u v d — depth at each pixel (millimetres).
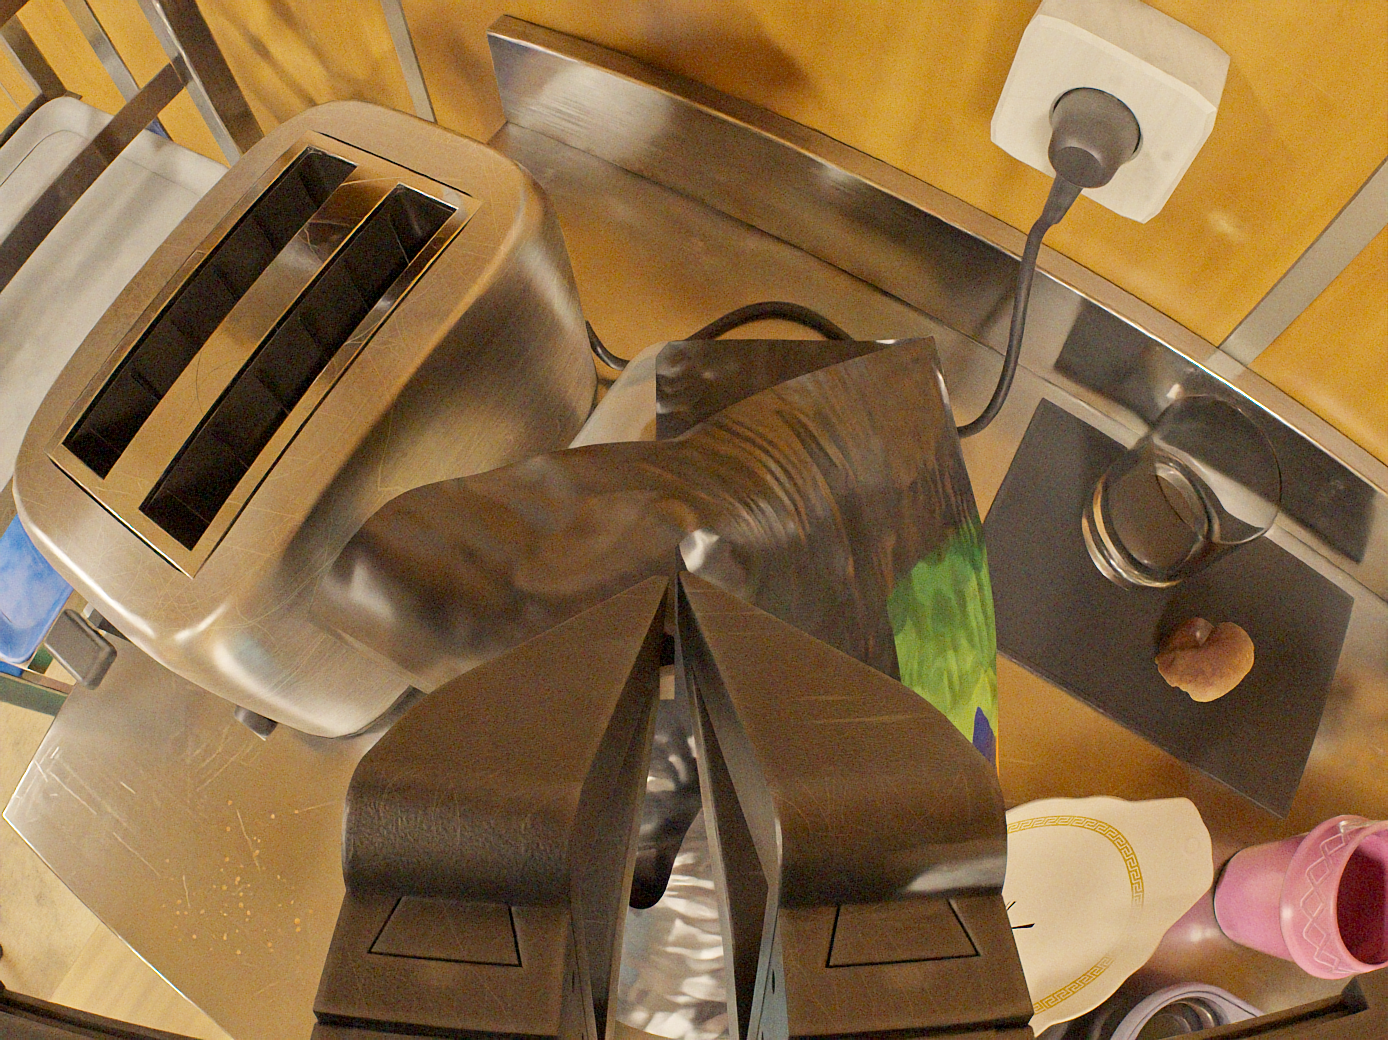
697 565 174
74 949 1223
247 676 328
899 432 349
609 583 141
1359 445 425
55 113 641
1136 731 461
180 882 440
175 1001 475
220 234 347
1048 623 480
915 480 349
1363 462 417
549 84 541
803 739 81
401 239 378
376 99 703
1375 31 240
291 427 316
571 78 524
